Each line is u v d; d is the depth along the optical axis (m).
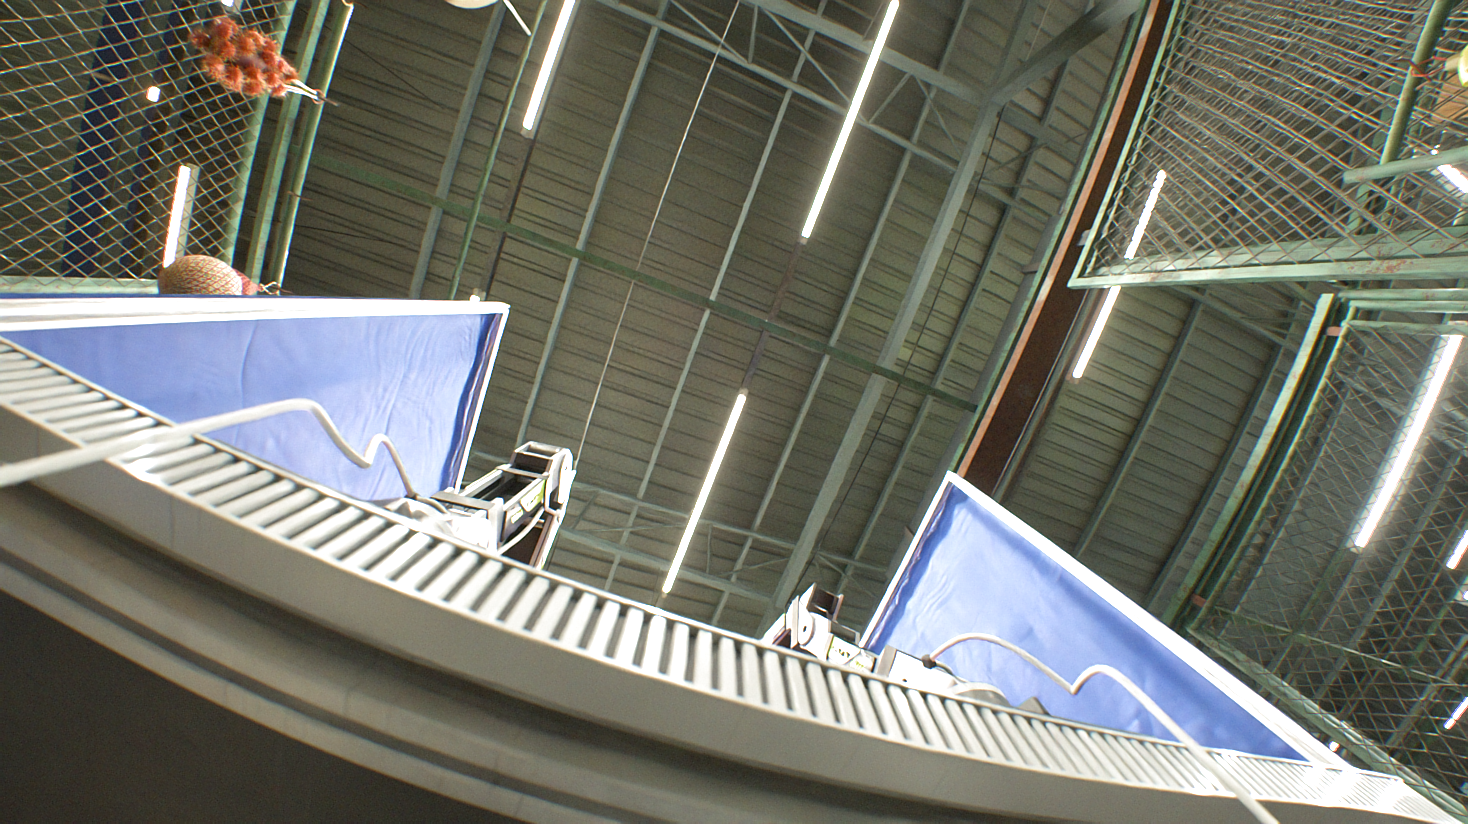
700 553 4.621
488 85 3.467
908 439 4.599
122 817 0.226
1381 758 1.017
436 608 0.172
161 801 0.222
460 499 0.426
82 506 0.170
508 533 0.479
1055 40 2.154
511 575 0.207
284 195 3.360
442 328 0.917
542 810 0.171
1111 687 0.635
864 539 4.749
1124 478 4.654
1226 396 4.434
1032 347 1.618
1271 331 4.315
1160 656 0.590
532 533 0.655
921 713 0.216
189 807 0.223
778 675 0.209
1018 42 2.695
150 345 0.390
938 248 2.926
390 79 3.354
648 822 0.179
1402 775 0.960
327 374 0.650
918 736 0.200
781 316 4.218
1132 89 1.456
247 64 0.800
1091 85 4.079
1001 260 4.377
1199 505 4.608
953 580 1.085
